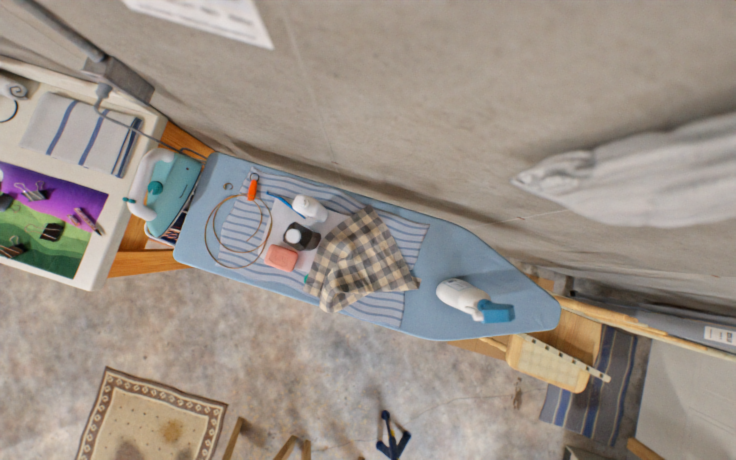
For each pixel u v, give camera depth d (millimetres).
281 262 683
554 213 602
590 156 296
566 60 223
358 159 644
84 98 759
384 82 324
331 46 291
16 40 553
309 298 705
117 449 1490
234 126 684
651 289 1209
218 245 719
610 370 1540
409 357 1551
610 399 1522
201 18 308
